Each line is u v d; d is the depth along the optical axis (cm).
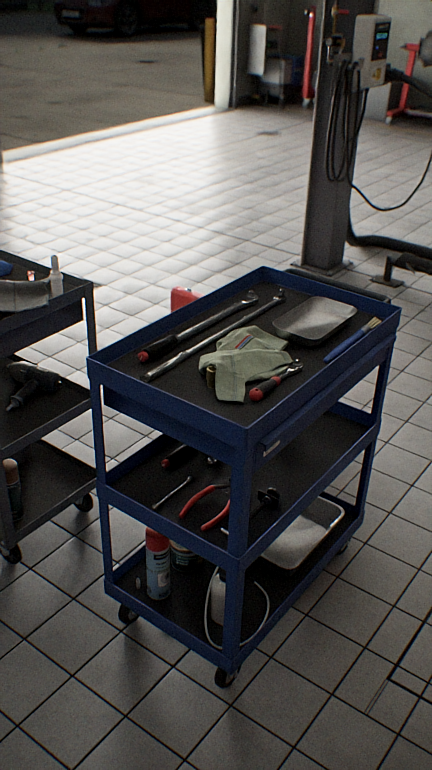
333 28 372.8
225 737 179.7
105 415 302.4
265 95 954.0
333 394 172.7
